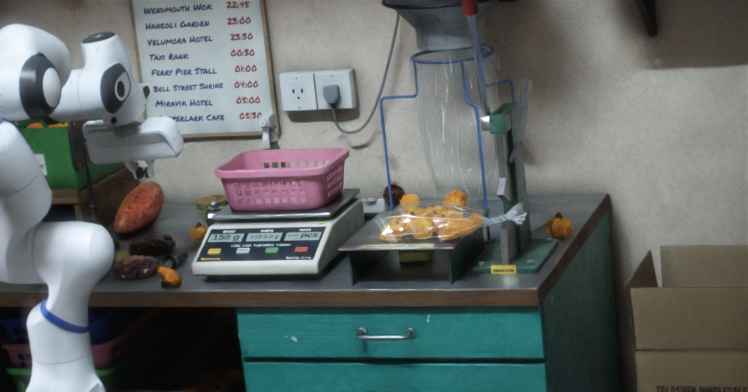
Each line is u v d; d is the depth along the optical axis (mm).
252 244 3667
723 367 3538
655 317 3553
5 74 3079
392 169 4181
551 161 4062
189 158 4331
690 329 3537
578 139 4030
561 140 4043
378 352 3537
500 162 3517
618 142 4004
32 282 3274
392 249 3472
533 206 3964
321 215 3683
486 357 3471
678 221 4006
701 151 3952
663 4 3898
